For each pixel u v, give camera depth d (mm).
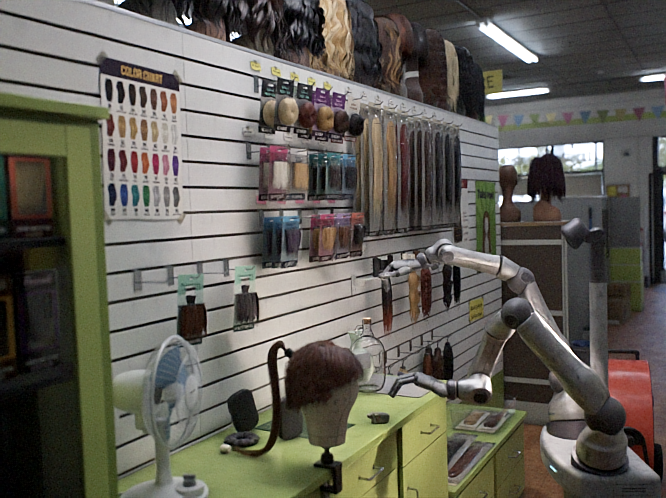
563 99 13689
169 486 1677
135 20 1896
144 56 1925
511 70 10724
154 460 1957
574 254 6698
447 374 3765
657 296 11368
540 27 8140
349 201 2987
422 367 3711
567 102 13657
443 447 2693
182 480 1734
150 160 1940
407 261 2568
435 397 2536
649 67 10898
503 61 10005
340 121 2623
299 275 2630
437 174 3551
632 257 9876
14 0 1571
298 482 1772
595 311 2174
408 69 4037
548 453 2207
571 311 6747
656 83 12448
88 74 1754
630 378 3515
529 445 4603
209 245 2167
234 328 2163
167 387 1658
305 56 2902
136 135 1894
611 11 7561
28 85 1617
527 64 10292
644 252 13116
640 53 9796
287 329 2555
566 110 13676
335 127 2632
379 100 3248
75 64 1719
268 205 2451
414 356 3615
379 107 2966
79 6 1730
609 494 1984
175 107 2030
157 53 1970
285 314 2568
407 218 3259
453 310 4146
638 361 3658
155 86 1958
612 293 9446
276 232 2339
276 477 1811
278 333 2503
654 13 7683
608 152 13307
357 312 3078
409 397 2527
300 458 1944
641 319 9256
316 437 1834
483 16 7586
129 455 1870
